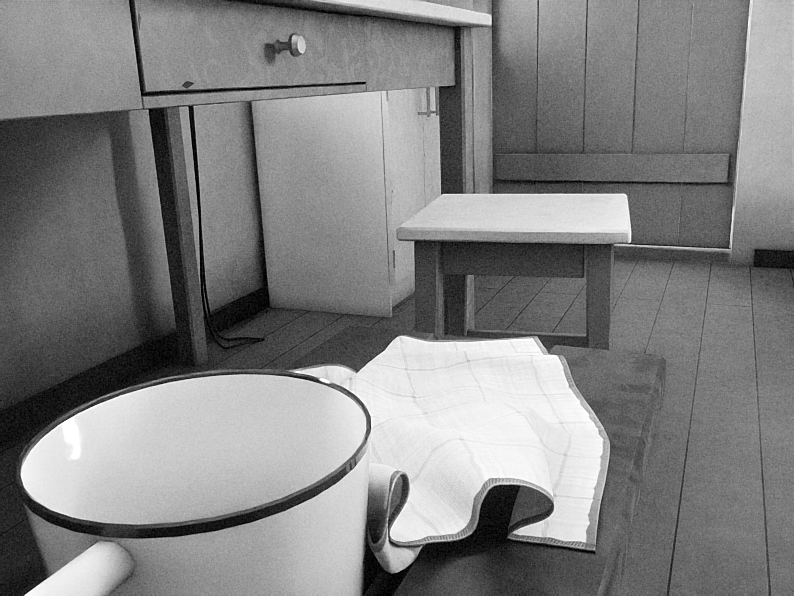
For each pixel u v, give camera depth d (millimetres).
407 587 334
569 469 424
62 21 586
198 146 1992
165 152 1721
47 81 577
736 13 2566
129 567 245
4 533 1188
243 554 253
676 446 1372
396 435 405
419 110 2207
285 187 2192
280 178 2190
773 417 1468
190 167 1969
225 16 767
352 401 336
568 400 513
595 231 1014
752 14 2372
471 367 554
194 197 1993
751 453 1336
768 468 1284
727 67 2620
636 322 2048
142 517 364
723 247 2783
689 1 2611
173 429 369
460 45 1396
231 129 2118
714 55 2625
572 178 2908
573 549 355
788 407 1507
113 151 1719
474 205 1238
